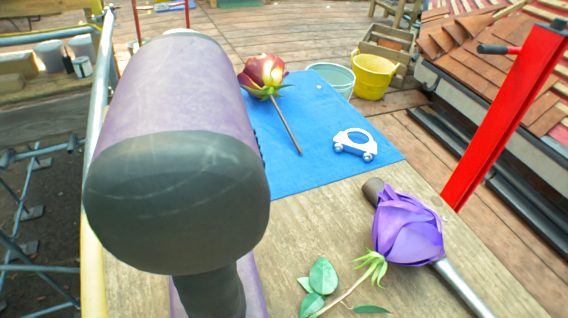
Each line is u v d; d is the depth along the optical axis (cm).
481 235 135.5
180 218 7.9
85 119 164.4
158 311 27.3
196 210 7.9
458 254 35.3
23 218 377.1
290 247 34.5
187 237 8.4
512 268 122.2
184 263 9.4
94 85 79.8
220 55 13.4
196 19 322.4
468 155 79.7
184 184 7.5
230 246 9.7
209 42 13.9
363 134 49.7
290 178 42.5
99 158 7.5
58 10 132.2
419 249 28.1
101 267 42.0
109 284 28.5
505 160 181.9
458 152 173.0
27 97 152.8
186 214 7.9
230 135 8.6
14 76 153.0
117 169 7.1
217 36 285.8
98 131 65.1
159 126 8.1
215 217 8.4
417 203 28.8
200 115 8.7
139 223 7.7
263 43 279.3
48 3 128.3
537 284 116.5
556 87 142.3
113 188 7.2
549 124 136.6
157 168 7.3
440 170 168.2
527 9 166.6
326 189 41.7
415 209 27.7
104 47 99.5
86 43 171.6
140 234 8.0
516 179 163.5
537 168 143.1
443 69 182.8
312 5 400.7
